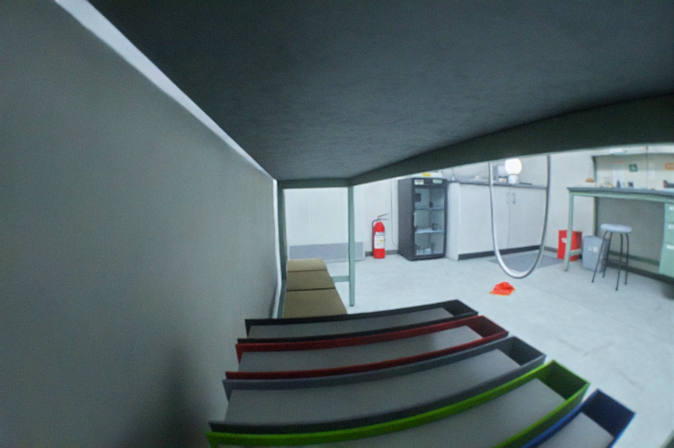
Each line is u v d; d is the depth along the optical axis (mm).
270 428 118
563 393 115
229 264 430
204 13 95
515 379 130
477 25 104
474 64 153
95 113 99
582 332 817
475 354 180
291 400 148
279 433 119
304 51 153
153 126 173
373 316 275
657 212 960
